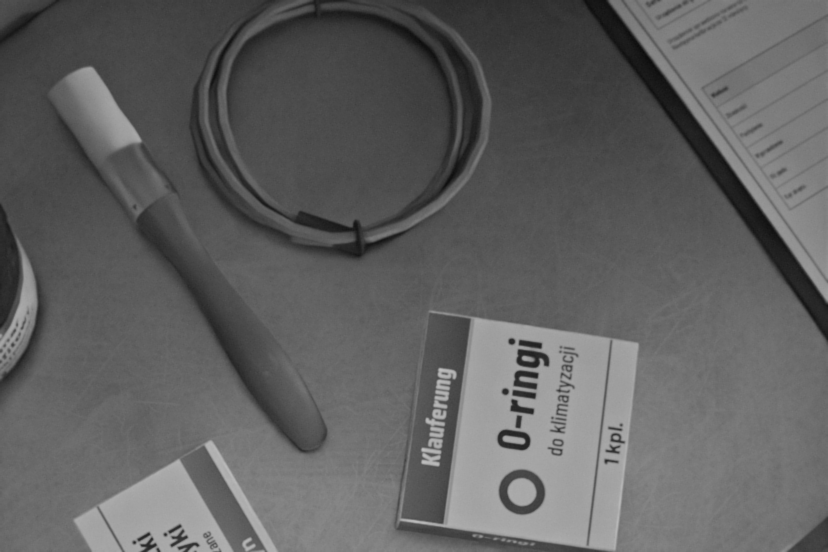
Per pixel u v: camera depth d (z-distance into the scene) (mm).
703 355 760
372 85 774
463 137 762
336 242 748
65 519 741
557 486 719
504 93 776
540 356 727
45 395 748
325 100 772
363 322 757
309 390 752
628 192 770
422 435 720
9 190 761
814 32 782
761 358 761
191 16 776
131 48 773
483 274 762
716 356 760
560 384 725
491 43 779
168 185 742
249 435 748
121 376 751
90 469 744
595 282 764
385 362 755
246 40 775
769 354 761
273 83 773
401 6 765
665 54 777
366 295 759
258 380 732
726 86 776
